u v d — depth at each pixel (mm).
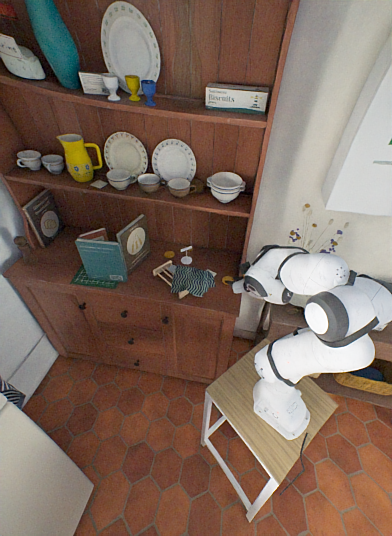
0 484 865
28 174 1314
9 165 1315
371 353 648
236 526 1478
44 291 1459
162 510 1497
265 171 1265
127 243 1314
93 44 1062
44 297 1490
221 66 1019
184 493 1536
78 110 1215
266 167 1252
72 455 1635
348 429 1785
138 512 1493
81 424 1732
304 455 1675
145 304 1374
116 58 1048
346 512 1555
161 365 1794
